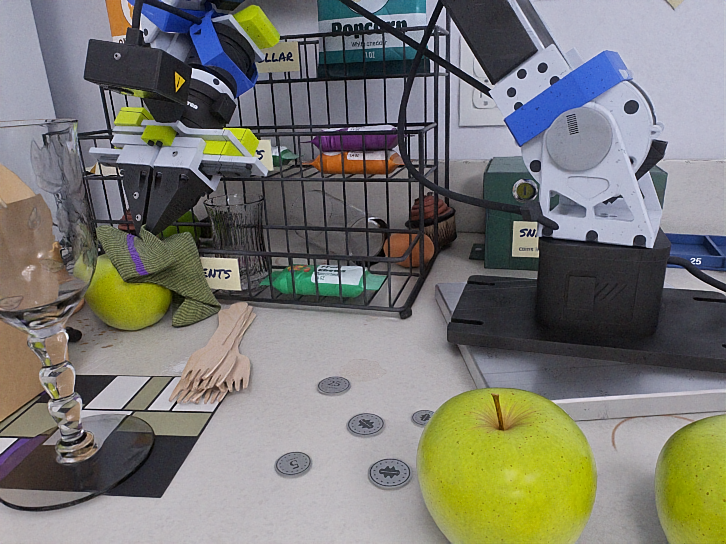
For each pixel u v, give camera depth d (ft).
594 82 1.137
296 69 2.053
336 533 0.850
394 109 2.469
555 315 1.297
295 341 1.495
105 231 1.548
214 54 1.669
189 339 1.534
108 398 1.242
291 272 1.643
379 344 1.458
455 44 2.311
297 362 1.381
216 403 1.204
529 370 1.192
